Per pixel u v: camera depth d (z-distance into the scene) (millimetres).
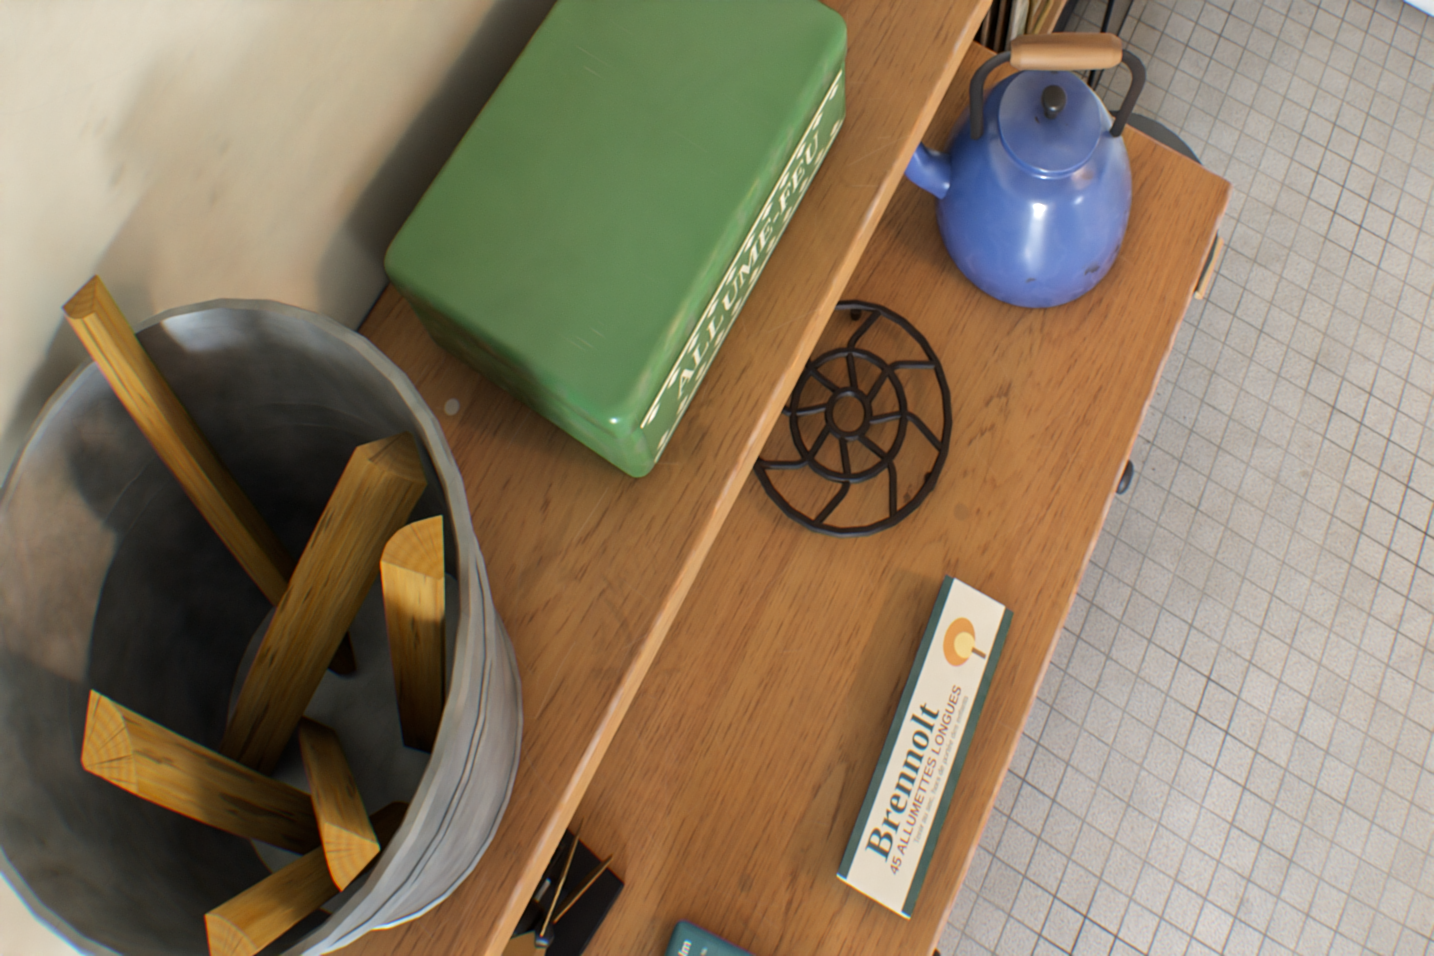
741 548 1022
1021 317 1109
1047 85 1044
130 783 304
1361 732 1785
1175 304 1116
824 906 916
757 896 918
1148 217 1152
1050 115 1025
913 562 1020
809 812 942
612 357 505
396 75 543
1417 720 1790
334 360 414
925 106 641
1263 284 2073
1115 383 1085
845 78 646
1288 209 2131
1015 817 1736
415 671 411
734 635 994
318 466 479
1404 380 2007
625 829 935
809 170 607
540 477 558
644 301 515
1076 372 1089
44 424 385
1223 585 1871
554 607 535
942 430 1047
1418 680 1814
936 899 919
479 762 422
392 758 501
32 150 362
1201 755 1772
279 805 409
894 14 663
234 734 472
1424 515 1917
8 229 361
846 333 1100
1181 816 1738
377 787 496
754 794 947
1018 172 1032
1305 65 2251
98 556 423
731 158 543
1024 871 1708
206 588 484
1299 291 2069
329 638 434
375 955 475
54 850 346
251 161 475
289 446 466
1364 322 2048
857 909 915
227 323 408
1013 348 1097
